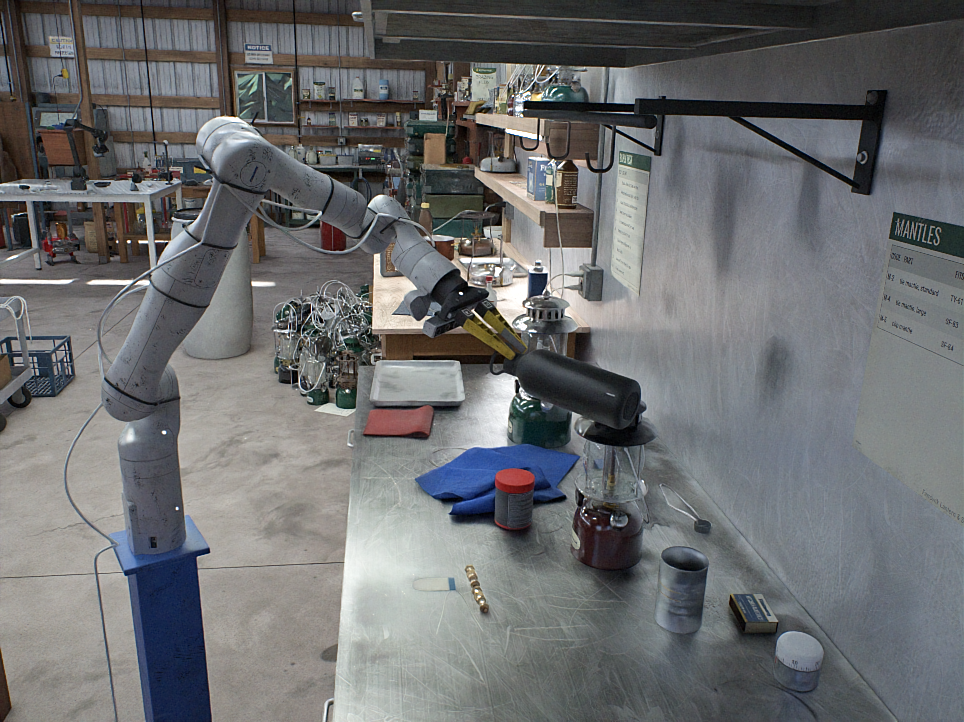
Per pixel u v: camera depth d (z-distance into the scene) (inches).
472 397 87.42
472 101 201.83
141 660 56.86
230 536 126.43
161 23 415.74
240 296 210.25
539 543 58.49
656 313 78.79
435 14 47.03
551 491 65.61
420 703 42.54
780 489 54.65
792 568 53.19
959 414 37.49
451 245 143.05
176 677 56.38
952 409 37.95
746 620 48.90
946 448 38.39
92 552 120.94
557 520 61.82
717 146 64.05
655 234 78.76
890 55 42.29
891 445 42.54
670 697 43.48
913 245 40.56
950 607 38.37
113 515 131.78
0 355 171.15
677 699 43.35
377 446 74.25
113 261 334.12
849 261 46.24
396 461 71.25
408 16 52.27
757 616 49.32
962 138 37.15
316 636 103.36
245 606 109.07
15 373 175.08
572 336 105.69
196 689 57.53
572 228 99.20
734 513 61.87
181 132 431.50
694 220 68.95
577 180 101.45
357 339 185.28
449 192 173.54
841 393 47.23
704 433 67.43
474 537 59.06
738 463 61.06
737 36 57.16
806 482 51.28
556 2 46.60
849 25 45.05
